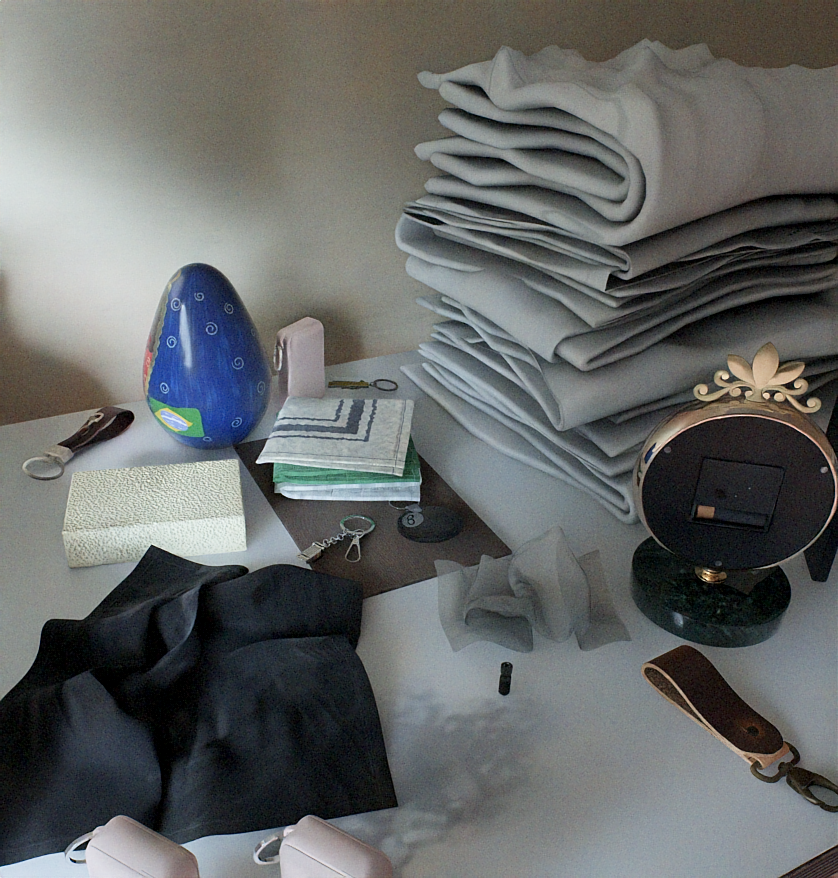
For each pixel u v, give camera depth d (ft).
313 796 1.825
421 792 1.849
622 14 3.510
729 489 2.188
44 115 2.749
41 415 3.180
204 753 1.884
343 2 3.003
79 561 2.400
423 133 3.355
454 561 2.486
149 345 2.766
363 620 2.285
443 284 2.952
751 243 2.636
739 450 2.137
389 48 3.147
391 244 3.510
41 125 2.758
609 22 3.500
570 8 3.395
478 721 2.021
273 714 1.997
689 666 2.092
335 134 3.201
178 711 1.999
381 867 1.372
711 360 2.591
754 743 1.957
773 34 3.897
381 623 2.278
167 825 1.760
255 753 1.914
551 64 2.544
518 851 1.749
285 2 2.919
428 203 2.945
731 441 2.129
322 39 3.027
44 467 2.816
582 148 2.481
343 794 1.832
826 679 2.176
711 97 2.243
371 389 3.348
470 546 2.546
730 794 1.882
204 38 2.857
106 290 3.082
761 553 2.263
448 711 2.042
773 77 2.444
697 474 2.187
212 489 2.543
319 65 3.062
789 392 2.080
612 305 2.470
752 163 2.295
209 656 2.150
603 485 2.716
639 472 2.219
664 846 1.771
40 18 2.628
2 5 2.571
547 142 2.566
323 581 2.285
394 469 2.662
